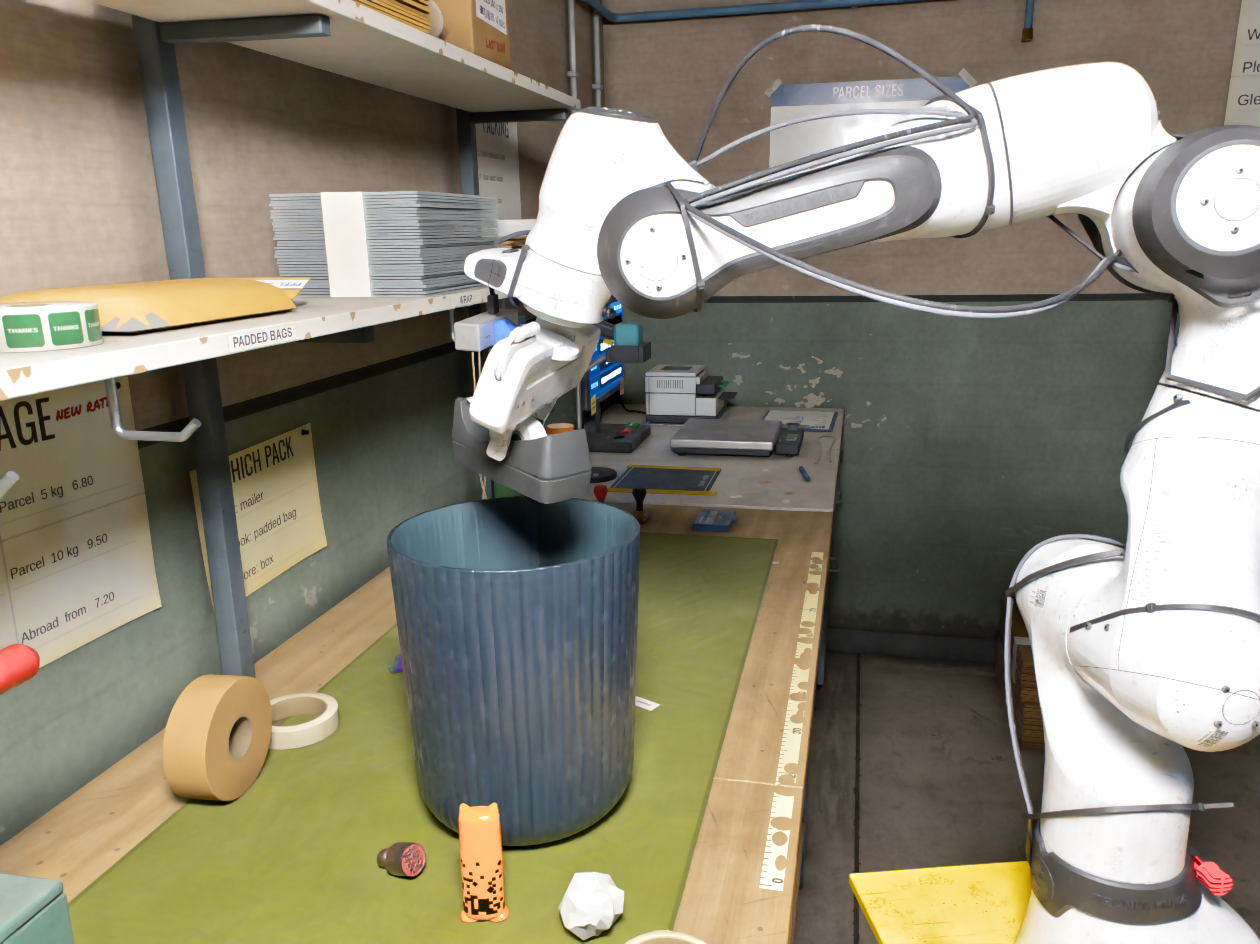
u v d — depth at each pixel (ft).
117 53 3.831
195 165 4.281
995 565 11.076
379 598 5.507
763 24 10.242
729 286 10.972
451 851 3.252
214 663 4.532
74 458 3.673
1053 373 10.444
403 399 6.288
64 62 3.588
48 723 3.623
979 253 10.316
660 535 6.517
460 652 2.961
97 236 3.757
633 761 3.771
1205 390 2.401
